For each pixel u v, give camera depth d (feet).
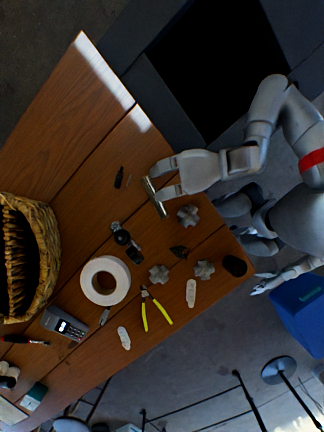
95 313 2.293
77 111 1.426
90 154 1.584
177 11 1.297
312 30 1.323
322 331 4.309
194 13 1.575
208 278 2.002
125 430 7.786
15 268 1.600
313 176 1.161
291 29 1.326
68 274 2.078
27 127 1.465
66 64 1.281
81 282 1.941
